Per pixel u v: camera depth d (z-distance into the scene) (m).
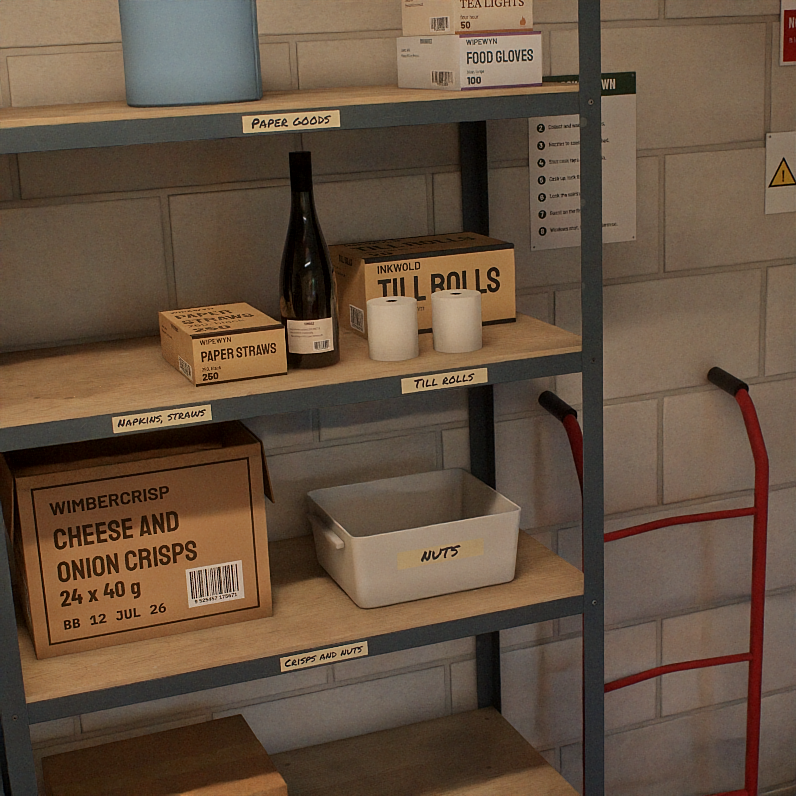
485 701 2.586
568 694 2.657
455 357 1.963
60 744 2.315
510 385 2.462
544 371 1.990
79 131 1.685
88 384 1.902
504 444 2.484
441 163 2.321
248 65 1.823
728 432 2.652
